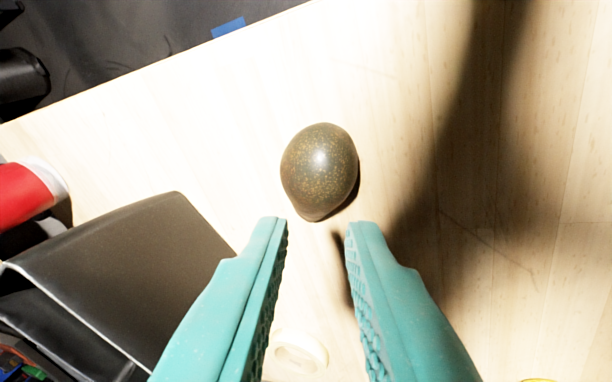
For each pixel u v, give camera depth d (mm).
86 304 212
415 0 173
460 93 193
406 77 198
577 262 232
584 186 199
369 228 95
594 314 253
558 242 228
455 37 177
